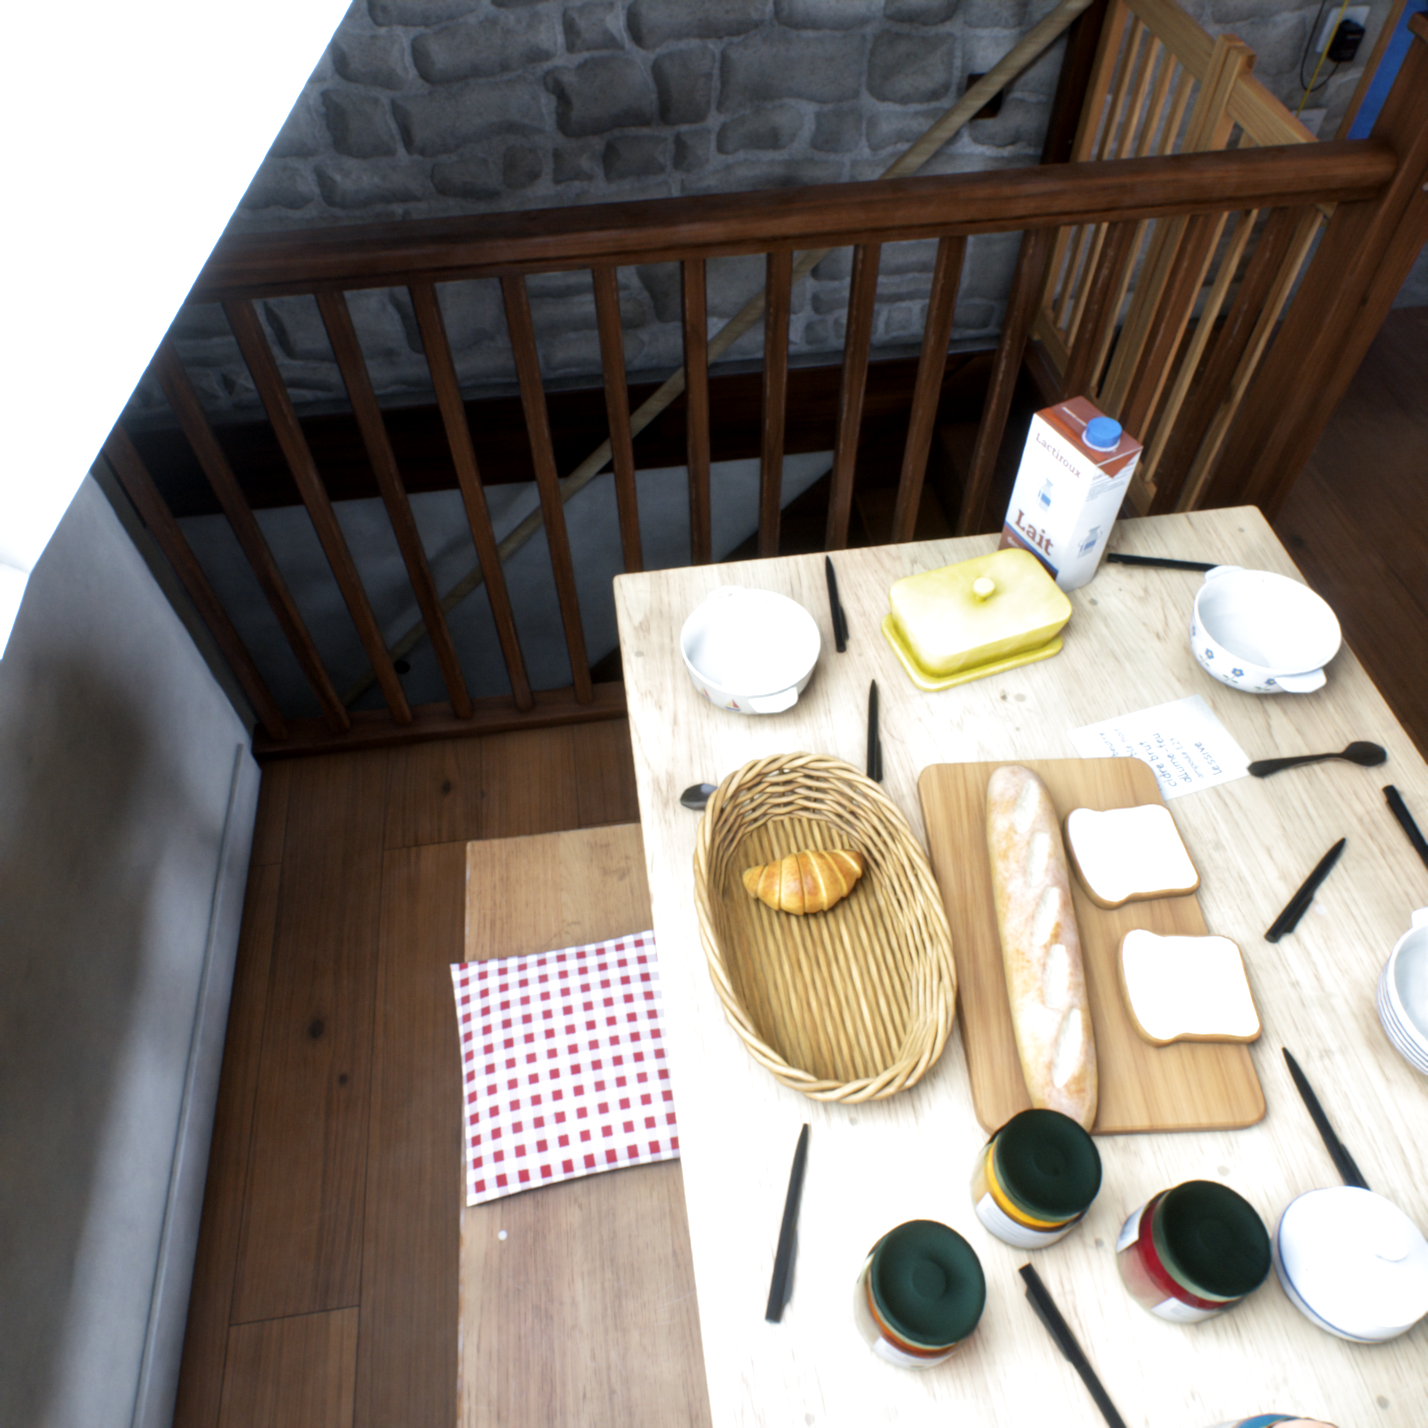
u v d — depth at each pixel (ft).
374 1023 5.461
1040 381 8.574
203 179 1.750
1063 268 8.553
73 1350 3.870
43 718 4.173
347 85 6.810
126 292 1.880
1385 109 4.419
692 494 5.347
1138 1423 2.338
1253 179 4.353
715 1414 2.360
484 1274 3.424
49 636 4.288
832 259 8.217
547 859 4.331
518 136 7.195
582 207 4.212
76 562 4.574
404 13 6.541
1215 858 3.172
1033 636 3.508
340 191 7.318
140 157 1.711
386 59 6.724
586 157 7.364
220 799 5.827
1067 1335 2.411
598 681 11.410
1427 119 4.217
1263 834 3.219
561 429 8.851
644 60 6.932
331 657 10.697
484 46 6.742
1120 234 4.532
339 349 4.449
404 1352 4.582
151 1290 4.470
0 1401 3.441
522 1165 3.515
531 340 4.545
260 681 6.042
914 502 5.587
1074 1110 2.577
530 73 6.901
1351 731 3.442
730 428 9.080
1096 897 2.994
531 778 6.350
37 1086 3.844
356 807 6.247
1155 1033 2.756
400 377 8.508
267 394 4.575
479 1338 3.317
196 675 5.704
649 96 7.109
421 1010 5.498
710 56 6.968
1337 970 2.957
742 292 8.332
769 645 3.615
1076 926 2.855
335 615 10.246
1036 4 6.990
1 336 1.912
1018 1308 2.474
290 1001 5.539
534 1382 3.245
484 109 7.033
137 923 4.729
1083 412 3.471
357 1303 4.697
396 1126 5.151
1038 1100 2.625
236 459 8.647
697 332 4.620
